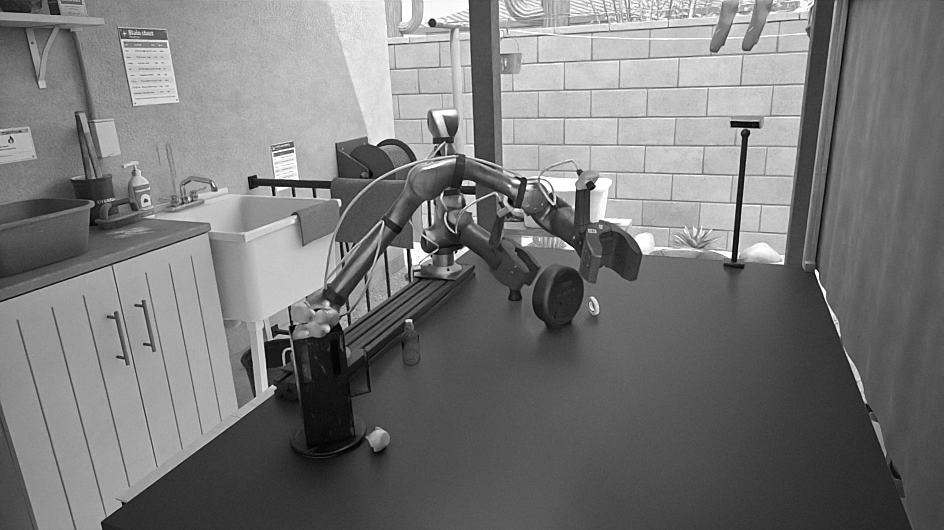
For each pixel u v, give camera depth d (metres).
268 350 2.707
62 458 1.686
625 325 1.524
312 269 2.490
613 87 4.499
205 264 2.103
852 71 1.543
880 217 1.174
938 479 0.777
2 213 1.801
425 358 1.396
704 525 0.863
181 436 2.064
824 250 1.719
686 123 4.382
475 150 2.448
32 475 1.614
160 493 0.979
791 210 2.109
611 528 0.865
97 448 1.781
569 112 4.671
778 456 1.004
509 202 1.329
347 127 3.683
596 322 1.549
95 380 1.759
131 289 1.845
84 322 1.715
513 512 0.904
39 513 1.639
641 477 0.968
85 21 1.951
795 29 3.972
